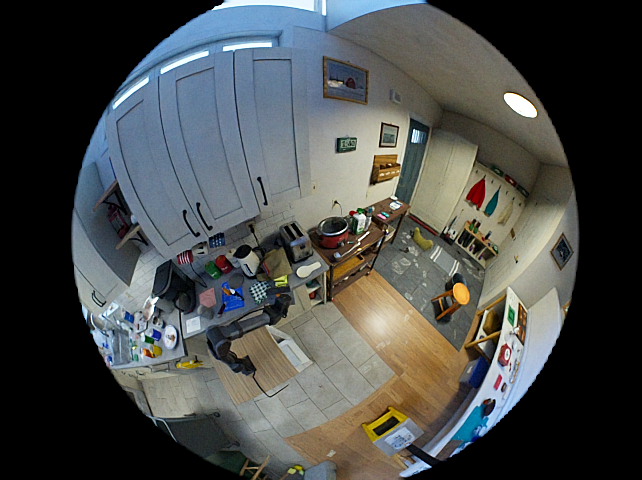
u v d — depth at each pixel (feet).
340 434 1.513
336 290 5.454
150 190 0.820
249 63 0.667
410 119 4.129
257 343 1.928
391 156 4.821
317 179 3.708
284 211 3.696
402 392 2.548
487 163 4.275
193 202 1.352
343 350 4.106
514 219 3.583
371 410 2.222
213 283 2.851
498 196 4.374
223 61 0.467
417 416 1.500
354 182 4.602
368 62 1.868
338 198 4.622
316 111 2.466
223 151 1.291
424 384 2.537
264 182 1.882
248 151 1.477
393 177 5.598
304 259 3.416
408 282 6.004
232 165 1.457
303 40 0.996
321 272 3.284
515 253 2.813
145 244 1.492
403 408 1.998
